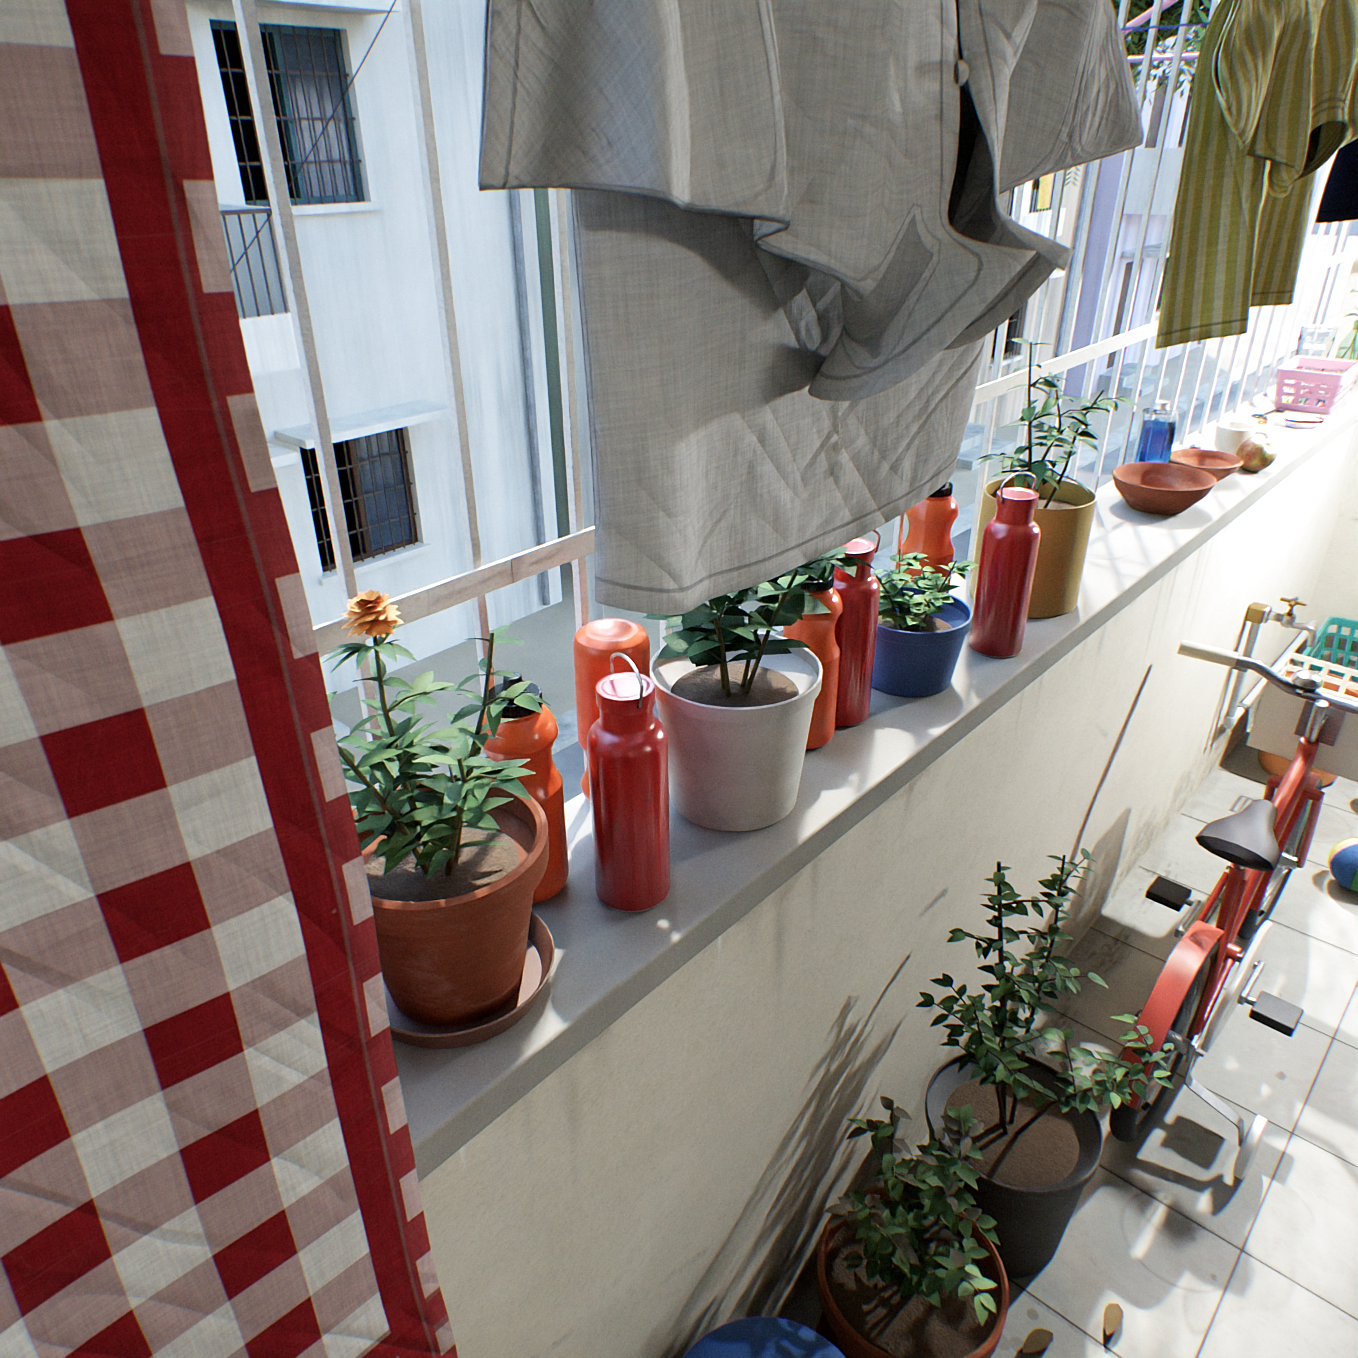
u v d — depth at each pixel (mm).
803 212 493
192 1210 409
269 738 363
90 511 302
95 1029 358
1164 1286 1681
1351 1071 2054
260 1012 398
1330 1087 2020
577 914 980
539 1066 846
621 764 901
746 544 609
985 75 527
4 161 263
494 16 369
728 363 549
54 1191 367
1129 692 2048
